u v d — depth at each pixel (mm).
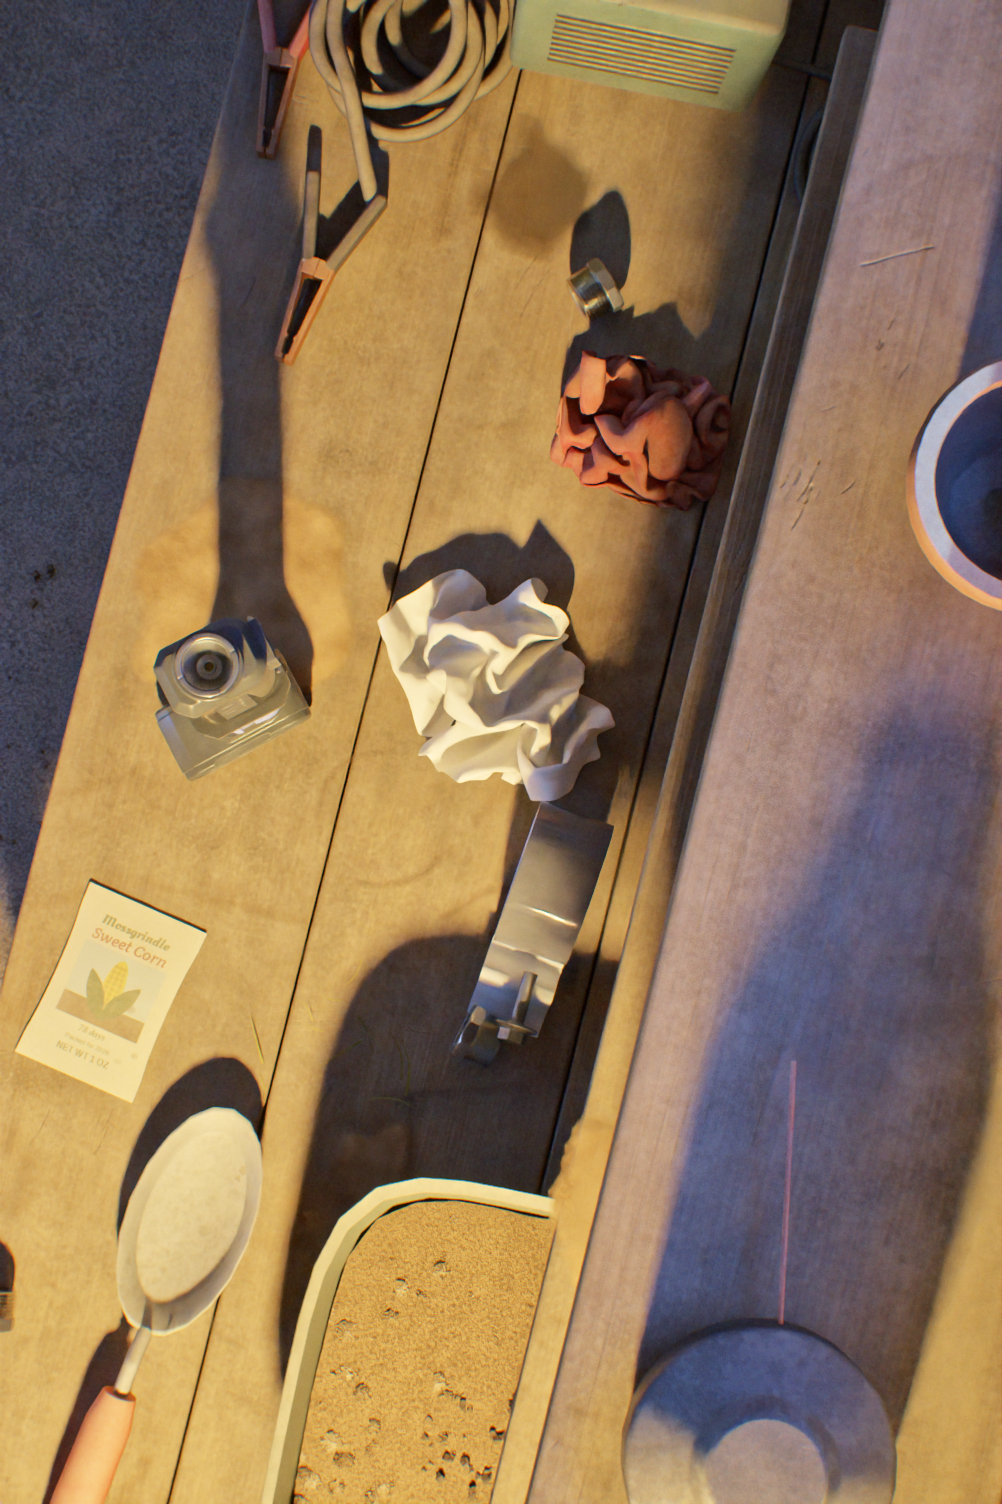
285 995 1936
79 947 1934
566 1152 1930
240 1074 1933
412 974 1937
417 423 1954
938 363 1260
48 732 2826
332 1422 1875
